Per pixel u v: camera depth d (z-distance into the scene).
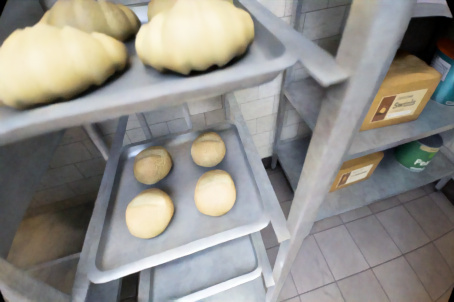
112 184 0.384
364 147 0.638
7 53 0.137
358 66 0.124
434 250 0.925
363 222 1.043
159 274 0.507
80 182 0.994
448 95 0.710
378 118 0.657
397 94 0.604
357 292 0.853
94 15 0.217
